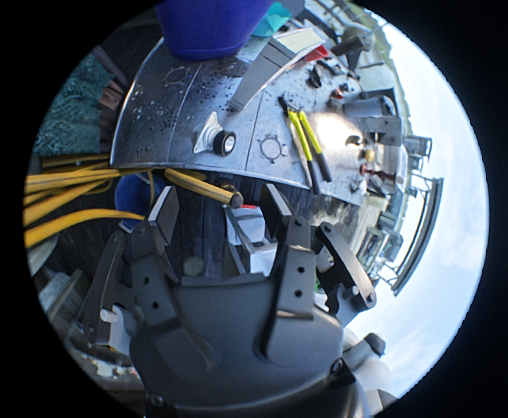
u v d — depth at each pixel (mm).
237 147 290
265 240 1343
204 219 1236
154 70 94
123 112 117
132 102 118
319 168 407
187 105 199
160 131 200
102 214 146
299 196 1580
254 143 301
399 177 310
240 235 743
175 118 202
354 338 201
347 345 188
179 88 165
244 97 188
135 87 96
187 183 196
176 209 84
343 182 489
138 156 195
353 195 563
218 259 1460
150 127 181
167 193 69
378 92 226
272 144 318
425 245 1336
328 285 58
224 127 259
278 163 345
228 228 1217
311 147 365
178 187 1032
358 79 1016
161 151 221
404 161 532
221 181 333
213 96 211
